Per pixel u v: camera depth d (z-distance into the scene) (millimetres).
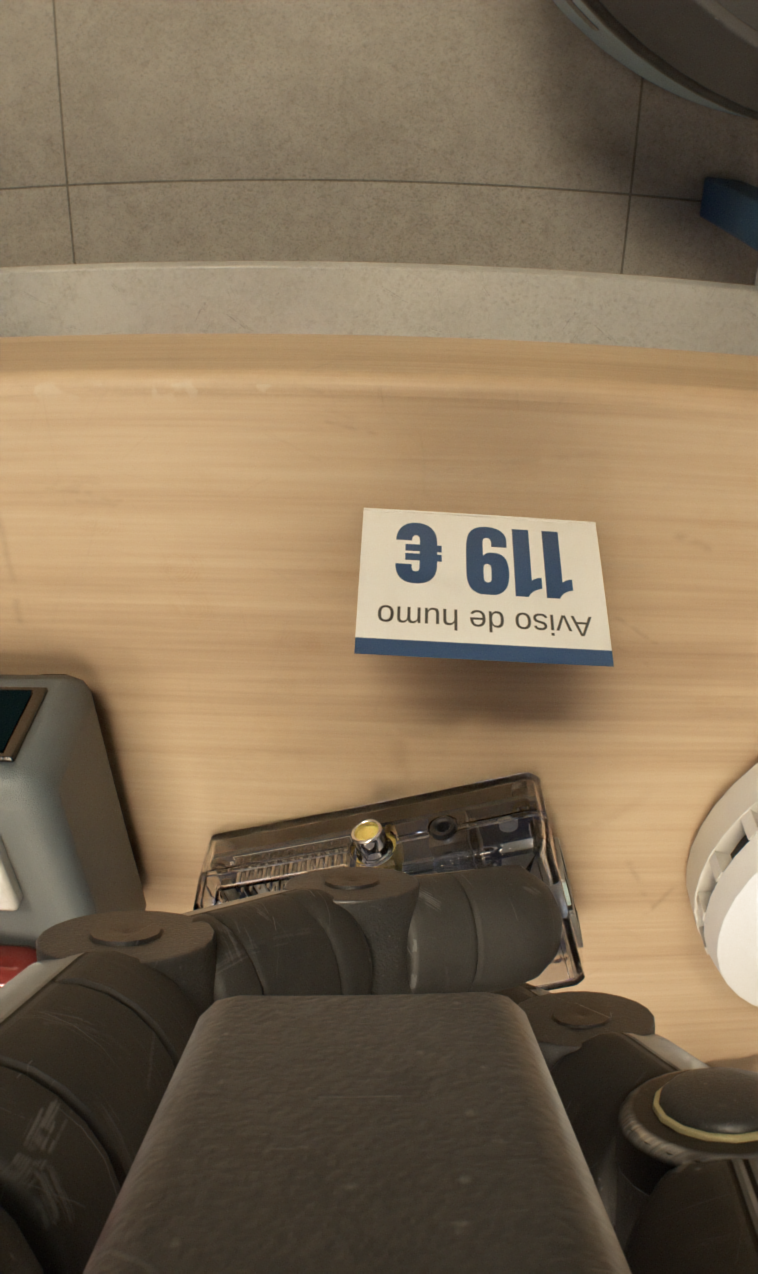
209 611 223
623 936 291
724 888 241
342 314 791
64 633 226
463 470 203
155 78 866
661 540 212
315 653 229
